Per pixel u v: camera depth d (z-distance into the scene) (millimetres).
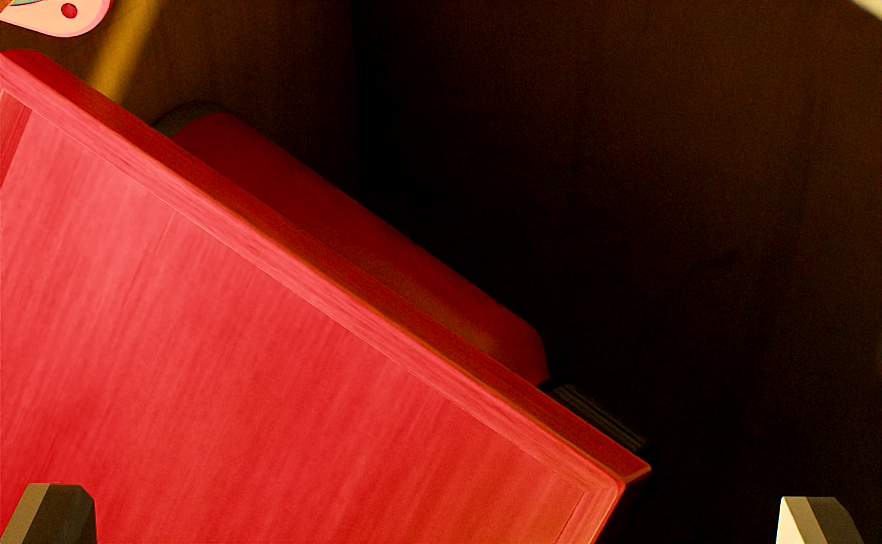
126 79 721
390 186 925
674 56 708
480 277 915
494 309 692
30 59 576
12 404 607
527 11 758
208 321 566
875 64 631
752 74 682
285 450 558
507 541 526
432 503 536
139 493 586
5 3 542
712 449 857
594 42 738
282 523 562
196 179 546
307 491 556
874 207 676
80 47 689
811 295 735
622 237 807
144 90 734
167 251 571
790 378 779
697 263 778
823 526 240
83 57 693
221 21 747
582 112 773
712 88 703
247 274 558
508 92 803
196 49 745
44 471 604
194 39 740
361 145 921
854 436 771
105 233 581
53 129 587
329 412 549
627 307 837
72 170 585
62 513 242
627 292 830
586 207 813
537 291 885
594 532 492
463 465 530
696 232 766
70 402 596
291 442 557
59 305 593
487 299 698
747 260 752
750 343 785
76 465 597
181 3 721
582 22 736
